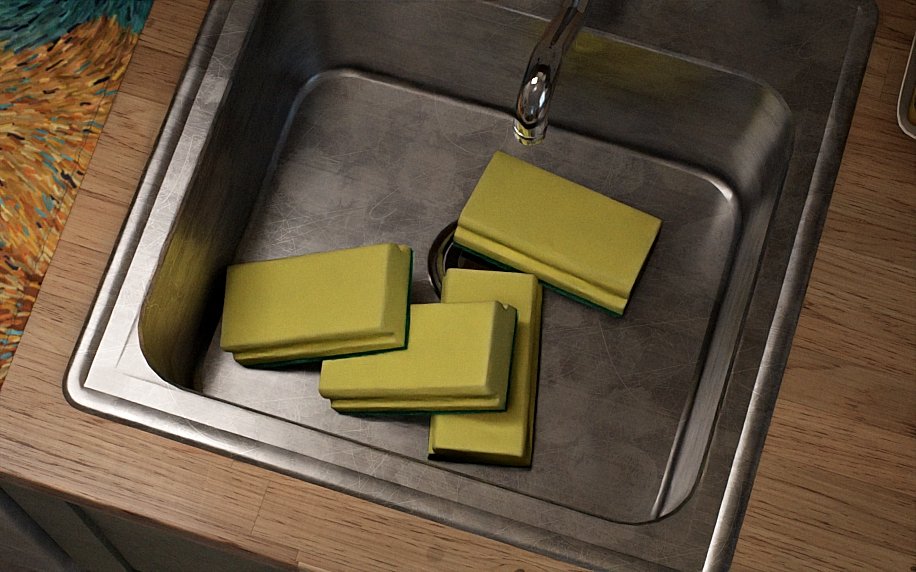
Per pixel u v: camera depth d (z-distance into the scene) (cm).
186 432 143.0
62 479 142.4
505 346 154.1
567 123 167.9
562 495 159.0
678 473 155.1
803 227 147.6
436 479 141.9
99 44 153.1
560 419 161.0
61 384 144.6
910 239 147.6
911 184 149.0
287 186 167.6
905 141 150.1
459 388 152.2
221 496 141.9
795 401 143.7
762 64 152.0
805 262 146.7
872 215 148.2
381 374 155.9
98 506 143.0
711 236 165.9
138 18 153.7
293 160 168.3
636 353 162.7
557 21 137.8
